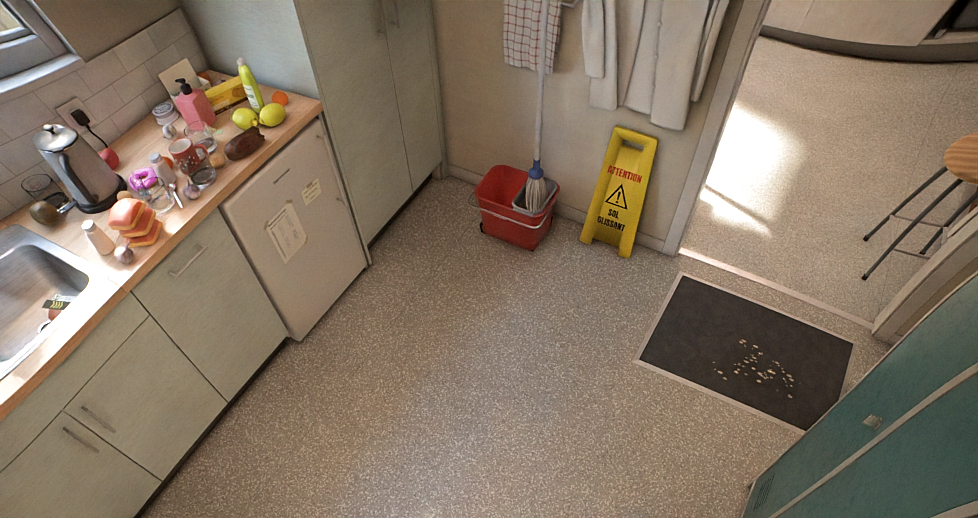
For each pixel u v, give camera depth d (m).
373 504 2.190
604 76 2.059
